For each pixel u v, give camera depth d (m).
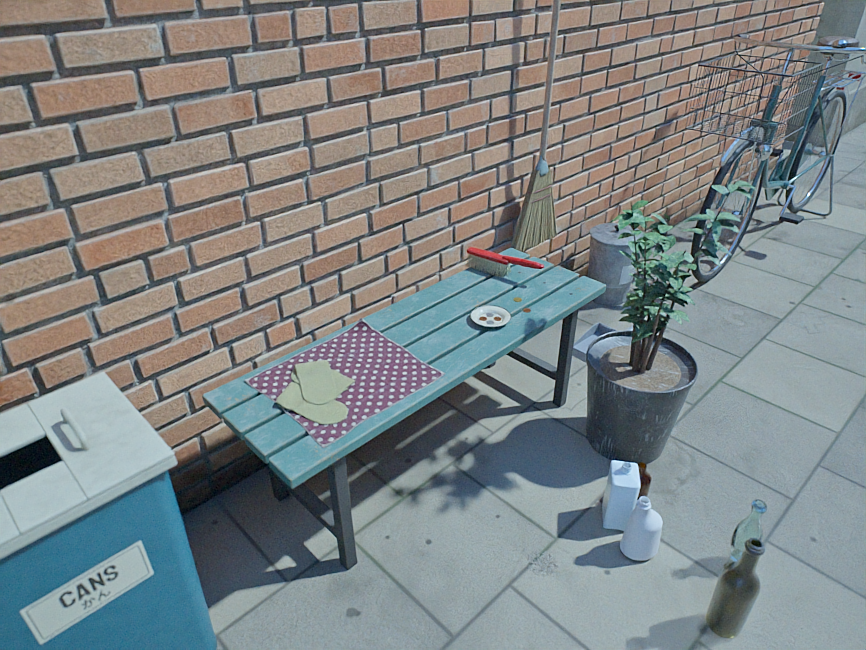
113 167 1.282
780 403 2.147
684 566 1.602
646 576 1.578
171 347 1.537
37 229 1.227
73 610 1.083
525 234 2.315
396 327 1.780
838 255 3.113
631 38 2.441
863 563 1.602
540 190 2.261
